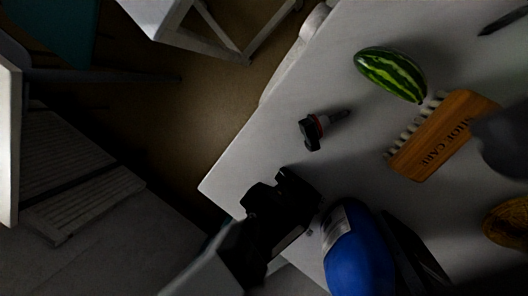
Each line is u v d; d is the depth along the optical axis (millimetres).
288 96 208
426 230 234
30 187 924
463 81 169
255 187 172
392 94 185
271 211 173
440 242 236
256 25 917
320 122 190
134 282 995
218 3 917
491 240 216
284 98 210
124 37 1092
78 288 858
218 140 1223
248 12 903
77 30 659
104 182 1161
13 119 505
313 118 186
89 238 1004
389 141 203
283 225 176
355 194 237
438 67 169
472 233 222
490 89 167
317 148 200
